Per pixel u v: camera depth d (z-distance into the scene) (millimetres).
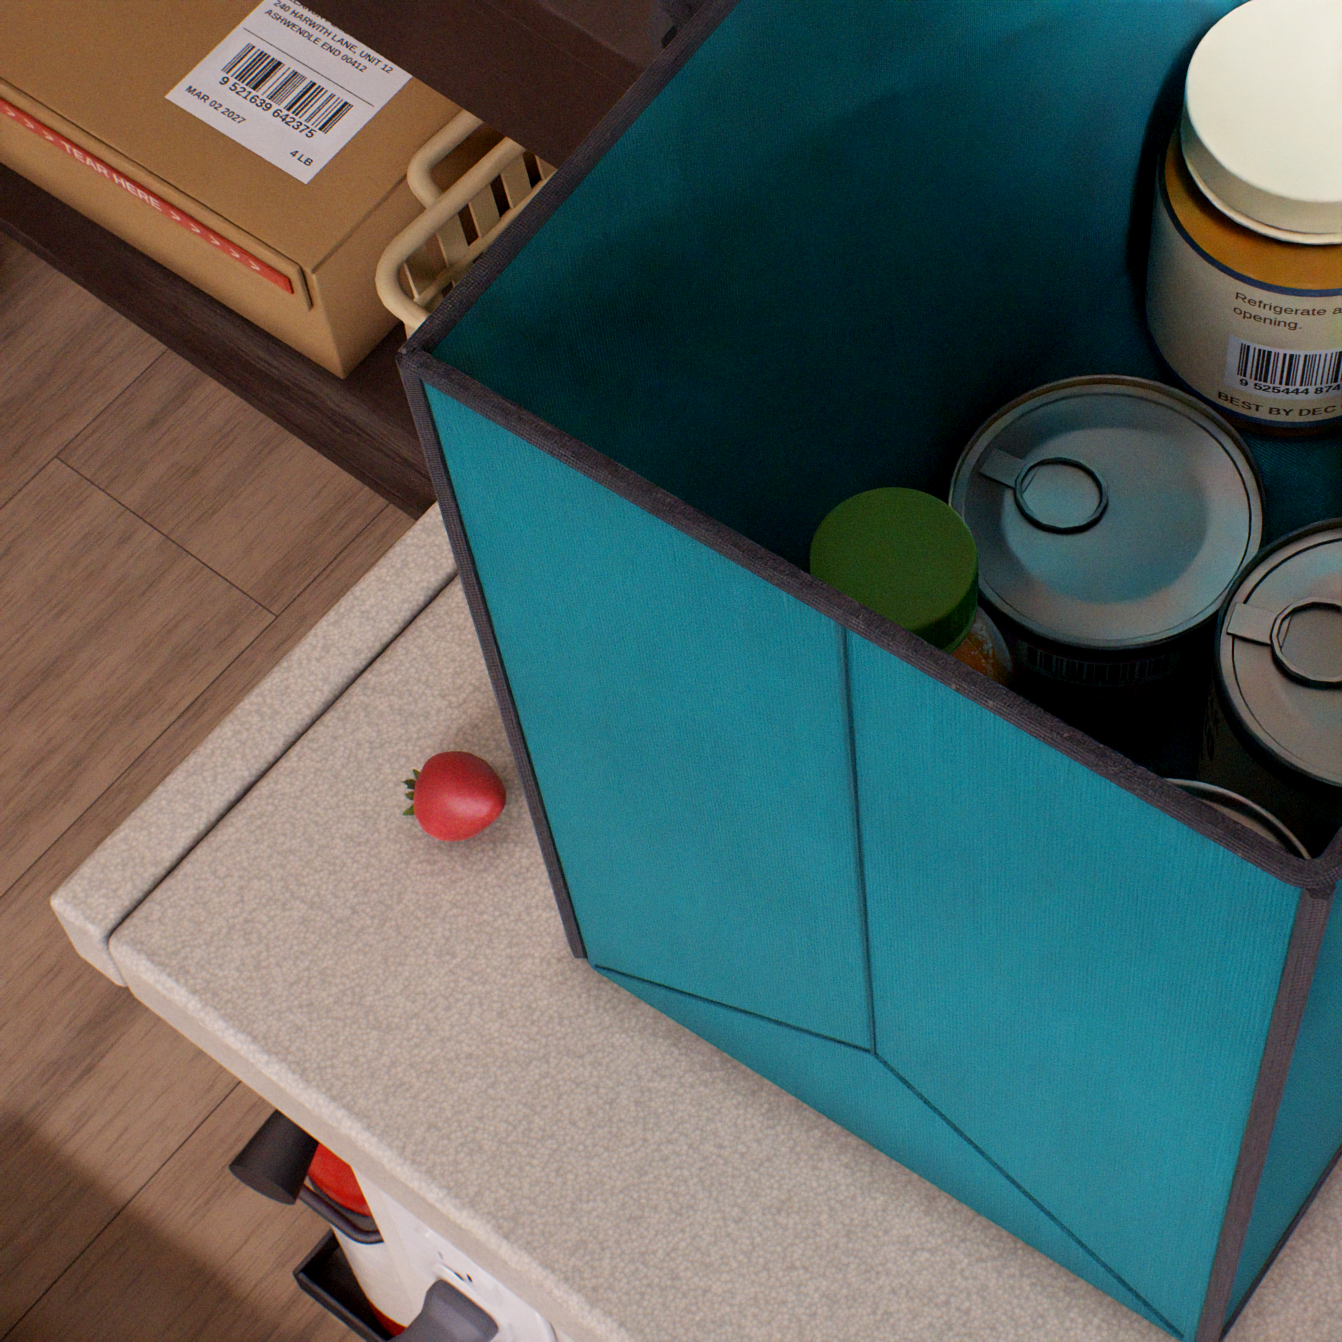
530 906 927
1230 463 948
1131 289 1016
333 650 967
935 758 657
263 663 2005
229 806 946
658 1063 904
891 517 804
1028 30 854
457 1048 907
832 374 855
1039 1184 829
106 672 2004
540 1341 1156
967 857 688
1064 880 666
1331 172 893
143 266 1856
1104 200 974
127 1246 1832
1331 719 831
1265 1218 811
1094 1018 717
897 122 809
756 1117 896
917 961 755
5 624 2021
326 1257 1514
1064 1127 784
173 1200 1844
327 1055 907
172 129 1772
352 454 1795
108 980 1908
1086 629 923
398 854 935
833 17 747
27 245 1876
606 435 753
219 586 2032
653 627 691
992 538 937
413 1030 910
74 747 1980
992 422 954
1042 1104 781
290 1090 905
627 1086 901
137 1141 1861
